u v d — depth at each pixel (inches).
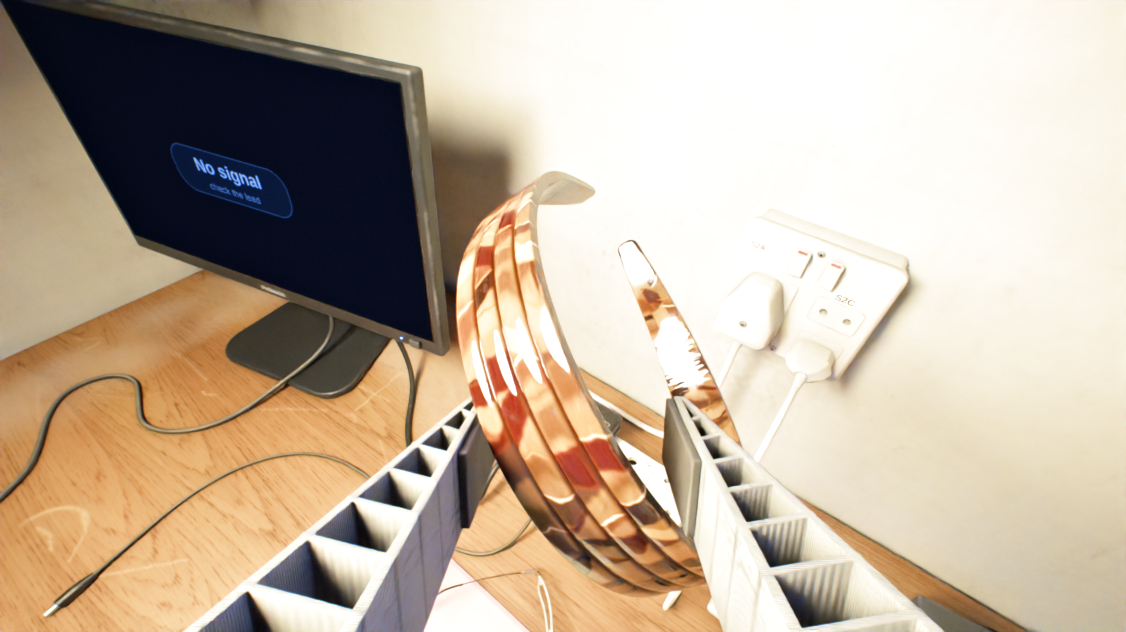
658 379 24.32
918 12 11.32
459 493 3.84
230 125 17.89
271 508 20.49
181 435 22.71
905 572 20.02
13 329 25.57
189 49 16.50
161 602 17.79
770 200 15.88
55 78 20.17
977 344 14.54
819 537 2.84
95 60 18.60
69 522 19.63
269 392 24.03
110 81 18.98
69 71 19.56
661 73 15.71
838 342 15.75
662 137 16.93
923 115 12.32
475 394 4.20
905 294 14.98
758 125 14.82
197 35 16.07
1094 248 11.77
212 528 19.77
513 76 19.31
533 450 3.98
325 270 20.85
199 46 16.26
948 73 11.60
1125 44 9.78
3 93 21.65
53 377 24.67
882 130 13.01
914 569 20.12
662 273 20.34
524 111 19.96
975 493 17.32
